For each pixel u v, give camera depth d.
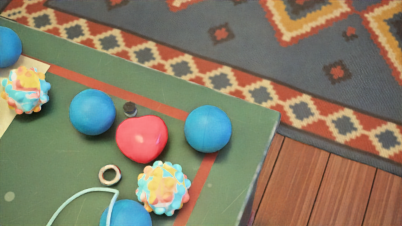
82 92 0.650
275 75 1.377
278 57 1.409
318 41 1.437
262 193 1.203
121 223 0.554
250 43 1.436
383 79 1.364
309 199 1.192
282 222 1.164
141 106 0.703
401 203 1.181
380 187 1.204
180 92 0.716
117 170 0.644
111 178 0.647
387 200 1.186
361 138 1.270
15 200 0.632
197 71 1.388
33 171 0.653
